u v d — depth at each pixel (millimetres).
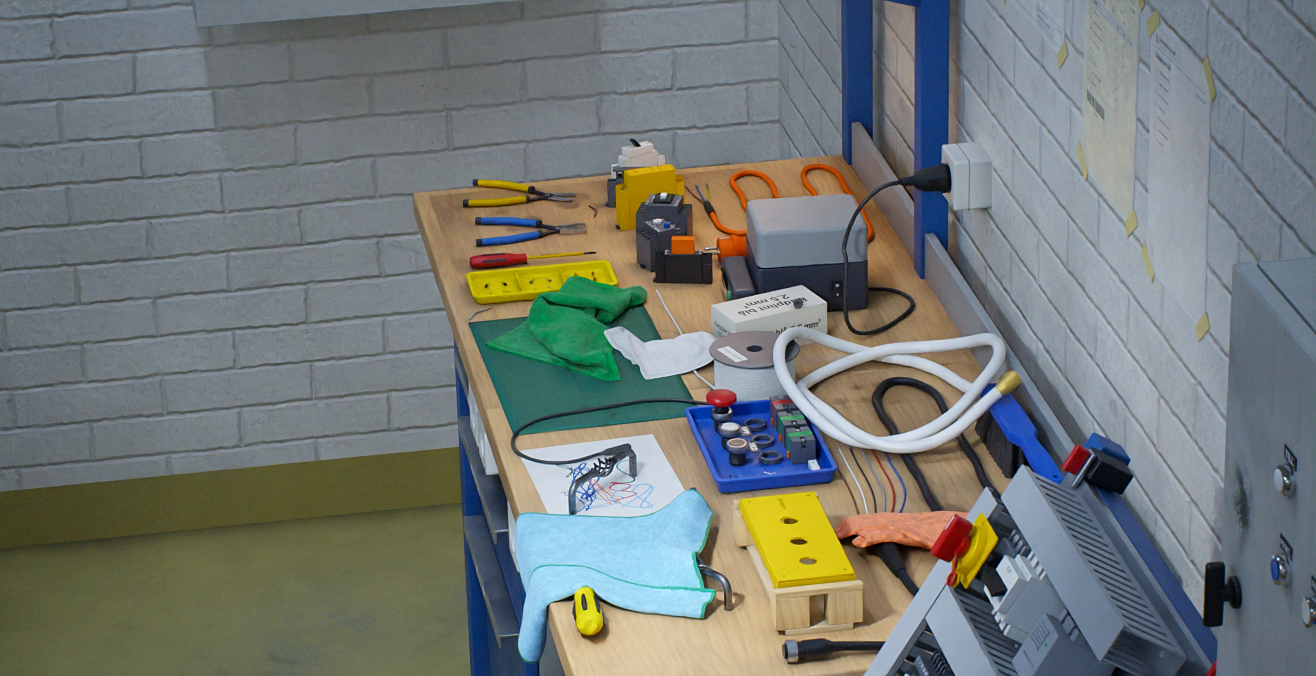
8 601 6472
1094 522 4001
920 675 4064
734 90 6537
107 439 6610
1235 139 4046
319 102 6424
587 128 6521
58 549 6648
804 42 6289
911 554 4560
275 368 6607
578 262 5392
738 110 6553
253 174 6457
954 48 5256
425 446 6714
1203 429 4261
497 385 5047
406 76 6431
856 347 5069
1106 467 4073
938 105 5232
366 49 6400
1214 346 4191
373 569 6537
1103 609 3756
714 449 4840
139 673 6222
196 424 6626
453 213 5623
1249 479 3313
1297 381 3157
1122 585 3842
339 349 6612
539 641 4530
